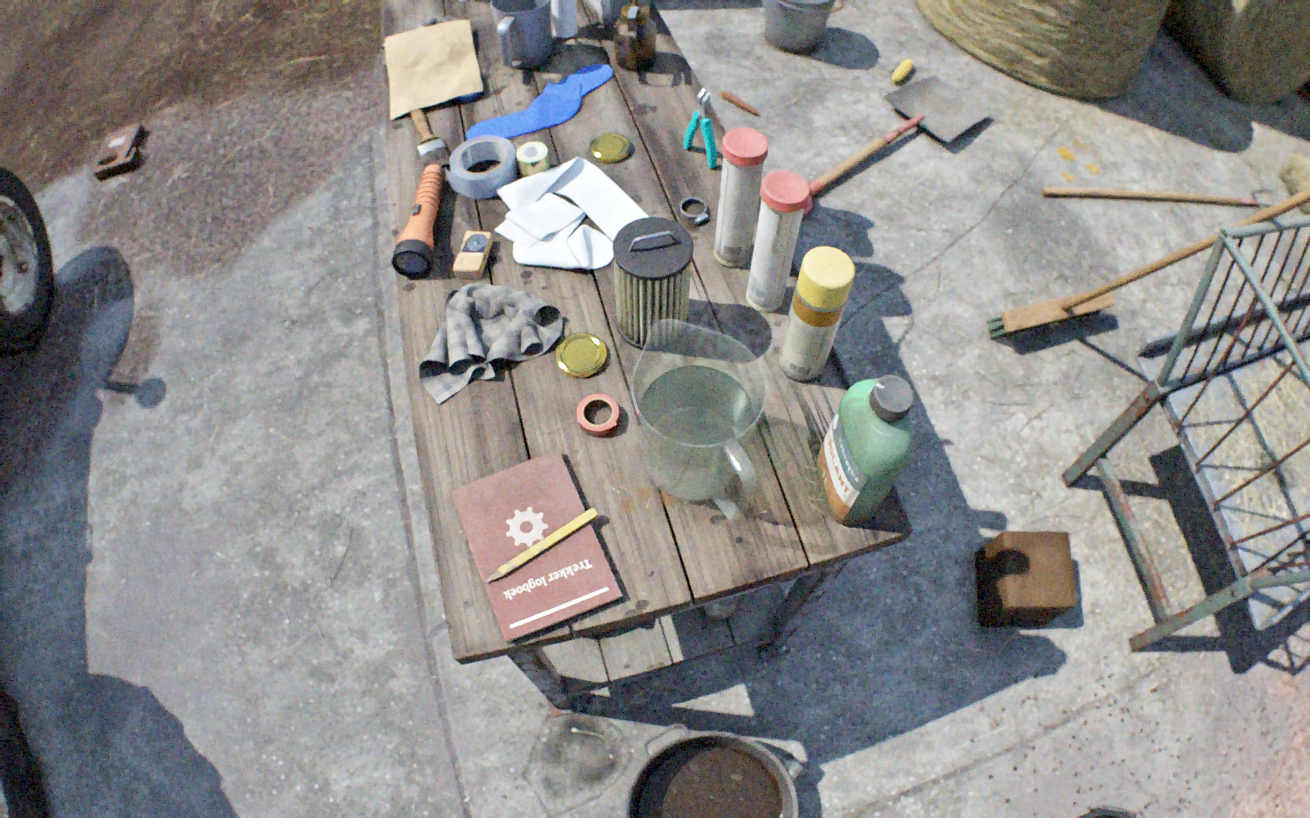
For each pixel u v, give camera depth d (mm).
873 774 1583
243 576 1790
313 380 2066
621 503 980
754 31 2844
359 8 3009
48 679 1601
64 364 2105
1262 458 1398
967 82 2736
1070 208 2418
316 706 1643
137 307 2211
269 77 2782
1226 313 2222
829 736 1630
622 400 1049
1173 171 2574
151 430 1988
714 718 1655
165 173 2528
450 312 1078
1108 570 1794
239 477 1922
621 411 1041
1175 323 2191
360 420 2006
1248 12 2351
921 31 2908
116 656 1659
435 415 1038
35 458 1933
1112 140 2629
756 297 1097
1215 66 2797
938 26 2883
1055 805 1513
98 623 1698
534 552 926
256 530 1851
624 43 1332
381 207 2375
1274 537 1303
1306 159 2510
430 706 1658
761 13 2915
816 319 931
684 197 1226
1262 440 1421
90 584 1750
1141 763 1539
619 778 1589
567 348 1074
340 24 2950
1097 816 1259
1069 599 1579
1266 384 1496
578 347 1075
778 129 2543
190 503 1881
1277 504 1340
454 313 1077
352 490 1910
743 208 1041
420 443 1018
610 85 1369
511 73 1392
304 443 1973
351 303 2191
